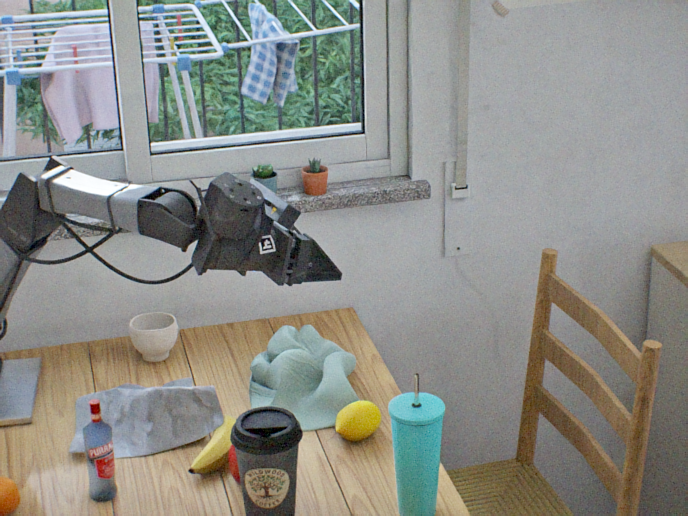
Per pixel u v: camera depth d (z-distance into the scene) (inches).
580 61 97.22
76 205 77.26
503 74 96.23
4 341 95.40
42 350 94.85
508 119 97.68
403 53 95.07
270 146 95.85
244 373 91.14
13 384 89.59
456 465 108.43
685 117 100.93
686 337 100.23
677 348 101.89
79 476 80.49
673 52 98.63
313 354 91.04
